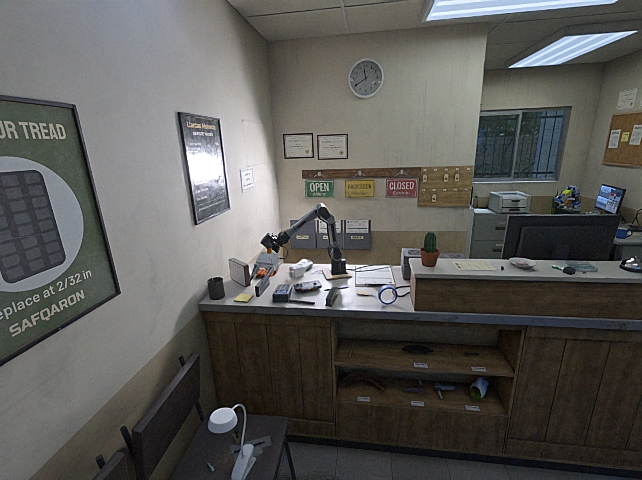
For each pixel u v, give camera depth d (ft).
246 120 7.514
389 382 6.117
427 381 6.106
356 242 10.138
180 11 4.867
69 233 3.066
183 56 4.954
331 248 6.331
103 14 3.462
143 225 4.103
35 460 2.788
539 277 4.397
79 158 3.165
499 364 5.249
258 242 8.400
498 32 8.984
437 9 6.649
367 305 5.124
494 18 7.933
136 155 3.970
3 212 2.510
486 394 5.742
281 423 4.907
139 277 4.038
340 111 9.222
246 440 4.644
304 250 10.659
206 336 5.728
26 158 2.676
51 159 2.886
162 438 4.008
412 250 6.145
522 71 13.640
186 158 4.998
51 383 2.924
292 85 9.208
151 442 3.756
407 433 5.674
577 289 4.439
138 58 3.991
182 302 4.979
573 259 5.204
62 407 3.031
